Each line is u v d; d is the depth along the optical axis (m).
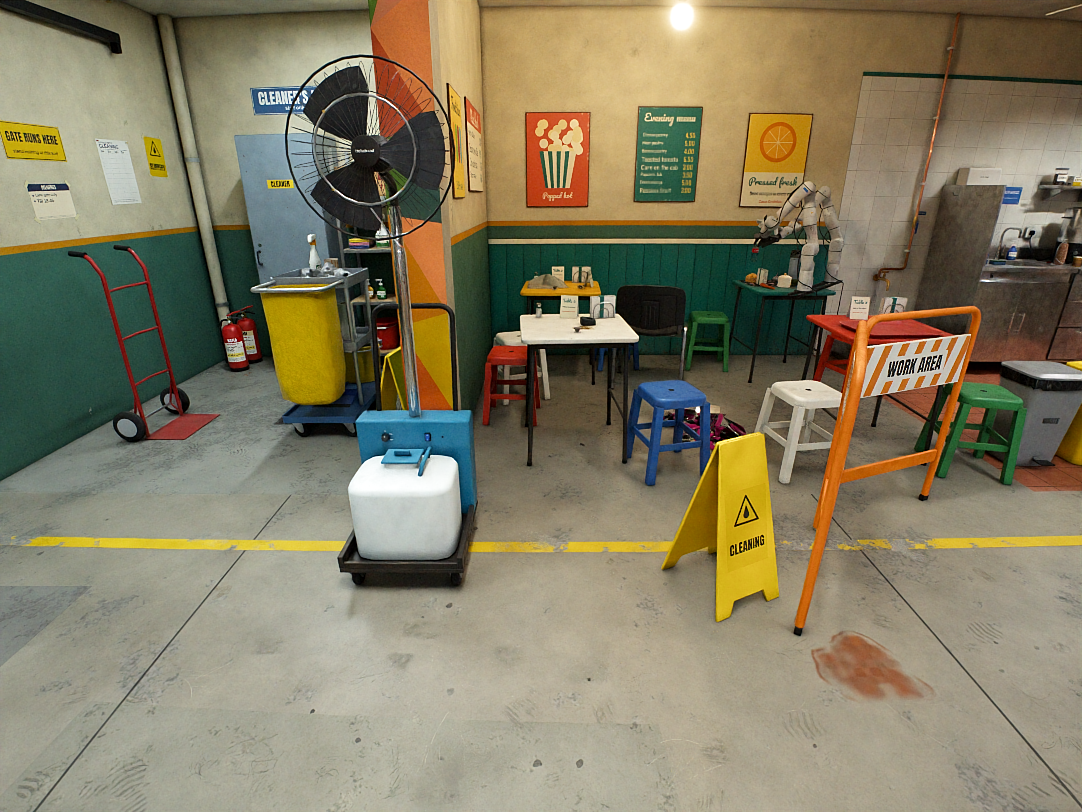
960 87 4.090
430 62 1.952
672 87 4.132
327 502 2.593
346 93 1.530
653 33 3.994
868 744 1.414
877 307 4.766
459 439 2.140
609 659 1.705
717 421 3.248
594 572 2.104
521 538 2.317
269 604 1.937
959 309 2.157
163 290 4.072
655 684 1.613
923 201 4.420
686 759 1.390
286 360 2.940
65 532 2.346
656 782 1.334
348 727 1.480
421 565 1.934
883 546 2.232
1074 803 1.240
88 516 2.469
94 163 3.389
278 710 1.528
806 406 2.614
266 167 3.932
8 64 2.772
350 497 1.901
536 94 4.160
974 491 2.638
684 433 3.260
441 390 2.443
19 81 2.842
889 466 2.373
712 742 1.434
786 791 1.305
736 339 4.473
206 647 1.744
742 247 4.575
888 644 1.738
